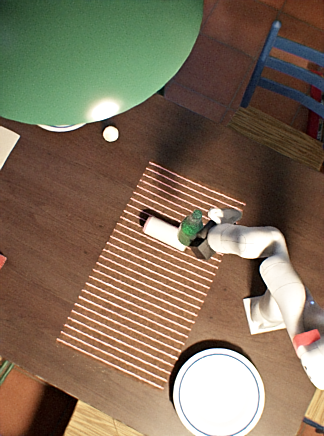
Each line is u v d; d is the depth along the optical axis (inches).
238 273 75.76
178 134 80.67
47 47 27.70
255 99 115.13
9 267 75.11
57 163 79.04
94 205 77.62
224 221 60.00
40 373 71.75
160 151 79.93
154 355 72.56
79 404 82.18
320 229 77.64
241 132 93.88
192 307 74.26
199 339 73.39
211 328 73.79
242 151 80.27
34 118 29.51
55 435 97.66
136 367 72.09
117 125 80.76
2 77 28.47
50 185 78.19
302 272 76.03
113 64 28.48
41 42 27.64
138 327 73.41
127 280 74.94
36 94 28.70
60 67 28.03
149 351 72.67
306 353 46.12
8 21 27.51
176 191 78.29
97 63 28.24
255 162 79.90
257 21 119.81
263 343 73.48
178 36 30.12
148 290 74.68
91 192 78.09
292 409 71.48
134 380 71.85
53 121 29.59
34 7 27.19
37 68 28.02
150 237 76.53
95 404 70.98
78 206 77.52
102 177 78.69
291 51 81.01
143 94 30.04
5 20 27.52
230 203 78.08
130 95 29.70
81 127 80.53
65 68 28.06
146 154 79.75
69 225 76.80
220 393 69.90
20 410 98.54
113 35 28.11
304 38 119.07
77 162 79.16
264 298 65.88
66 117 29.46
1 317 73.40
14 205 77.31
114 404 71.04
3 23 27.58
